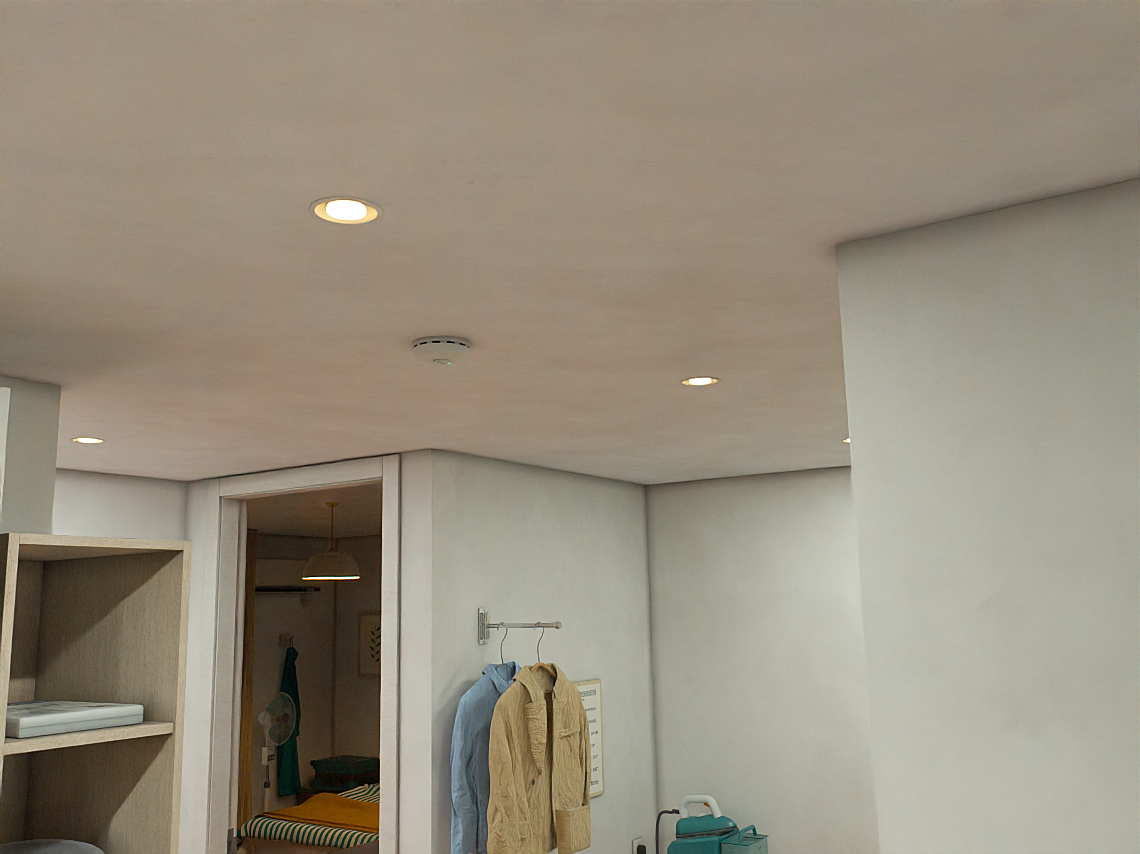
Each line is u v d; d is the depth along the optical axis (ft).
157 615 6.512
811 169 4.111
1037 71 3.388
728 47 3.196
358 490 19.082
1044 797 4.163
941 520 4.534
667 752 14.042
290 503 21.061
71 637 7.006
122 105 3.473
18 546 5.593
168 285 5.369
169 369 7.196
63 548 6.047
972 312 4.580
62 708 6.142
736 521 13.931
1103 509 4.184
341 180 4.113
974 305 4.579
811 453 11.991
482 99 3.485
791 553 13.433
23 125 3.599
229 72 3.277
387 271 5.225
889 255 4.828
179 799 6.226
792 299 5.870
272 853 21.075
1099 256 4.320
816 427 10.207
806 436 10.749
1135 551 4.100
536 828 10.537
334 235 4.710
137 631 6.605
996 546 4.392
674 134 3.777
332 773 27.702
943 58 3.292
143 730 6.102
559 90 3.436
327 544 30.808
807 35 3.139
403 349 6.791
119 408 8.498
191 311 5.837
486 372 7.506
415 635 10.729
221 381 7.601
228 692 12.528
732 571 13.865
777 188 4.291
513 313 6.020
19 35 3.046
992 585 4.380
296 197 4.271
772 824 13.090
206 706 12.361
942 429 4.584
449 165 3.996
